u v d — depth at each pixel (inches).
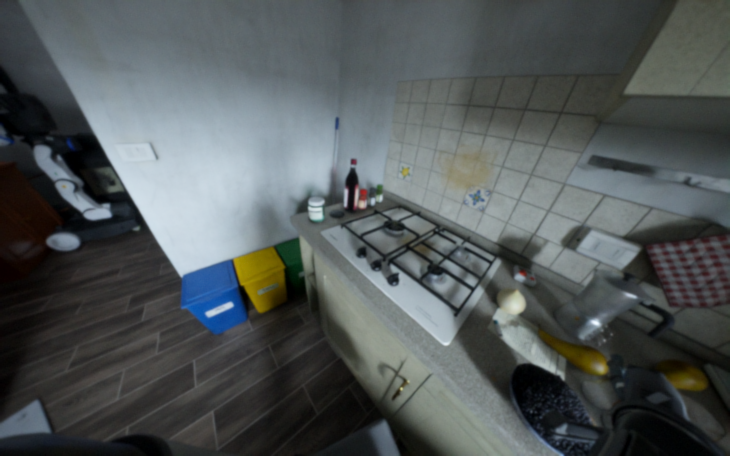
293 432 29.97
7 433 22.73
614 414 6.05
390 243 27.92
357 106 44.06
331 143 54.03
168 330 41.75
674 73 7.83
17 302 40.18
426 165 34.59
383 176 44.57
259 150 41.76
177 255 38.81
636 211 16.00
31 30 57.64
